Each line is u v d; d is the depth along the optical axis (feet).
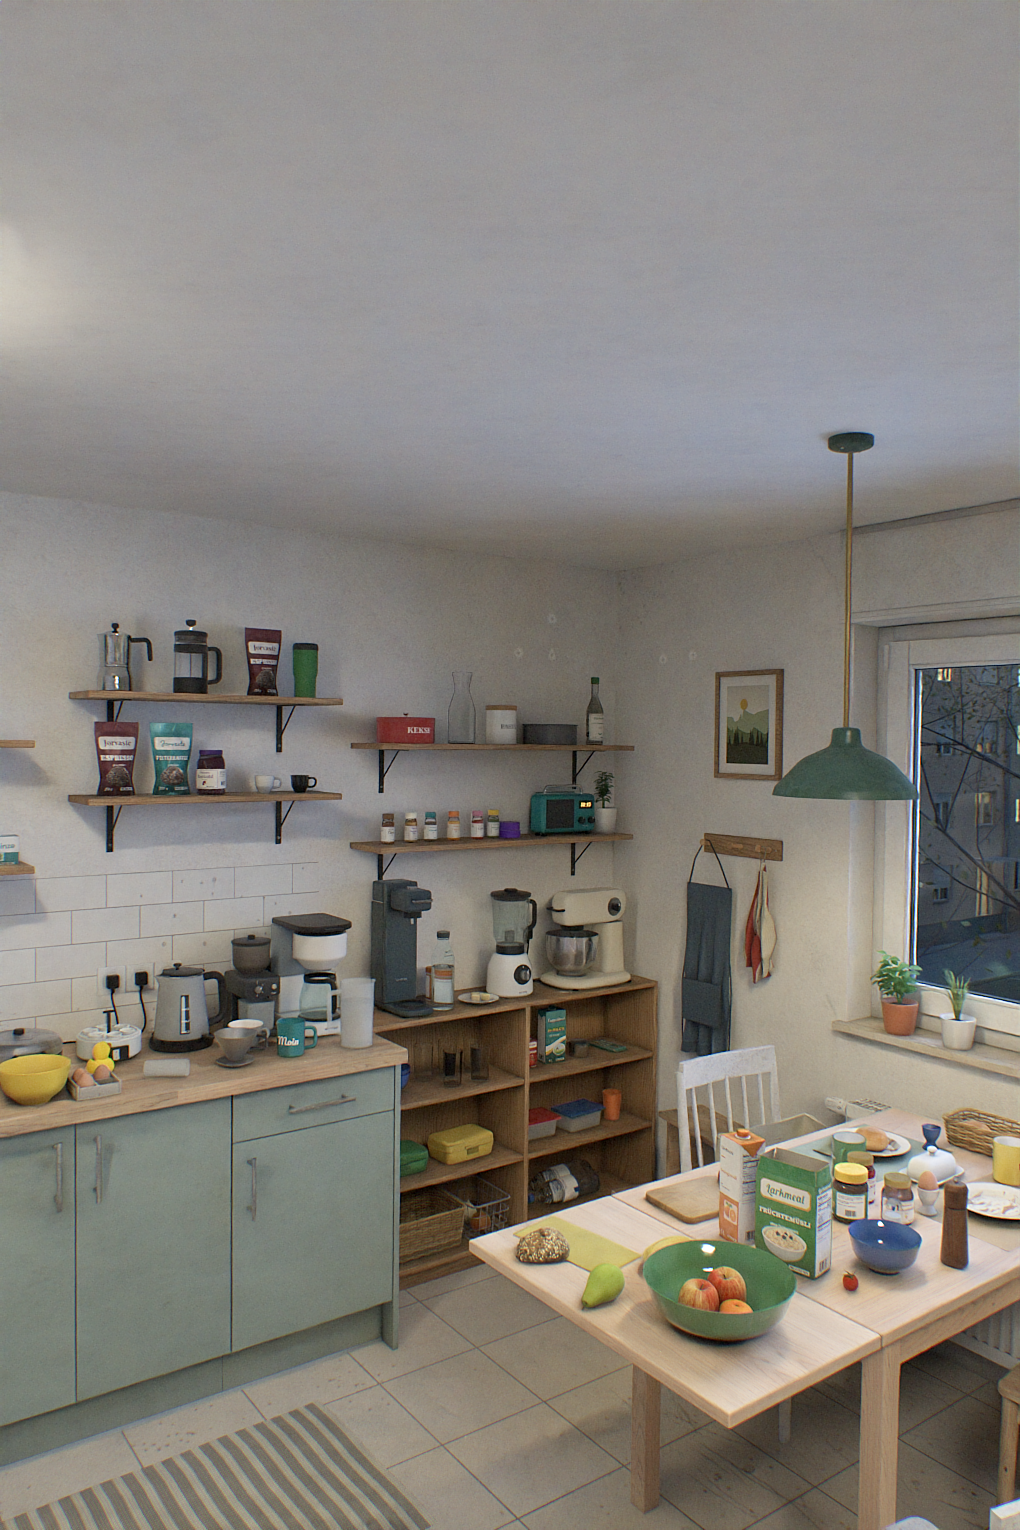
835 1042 11.729
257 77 3.714
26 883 10.342
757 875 12.610
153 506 10.777
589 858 14.408
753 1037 12.659
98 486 9.927
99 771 10.404
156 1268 9.306
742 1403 5.827
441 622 12.991
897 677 11.493
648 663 14.077
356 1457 9.056
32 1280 8.719
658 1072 13.937
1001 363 6.420
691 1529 8.275
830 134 4.021
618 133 4.038
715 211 4.628
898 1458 9.125
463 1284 12.016
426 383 6.943
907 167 4.243
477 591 13.279
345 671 12.270
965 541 10.331
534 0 3.307
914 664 11.337
